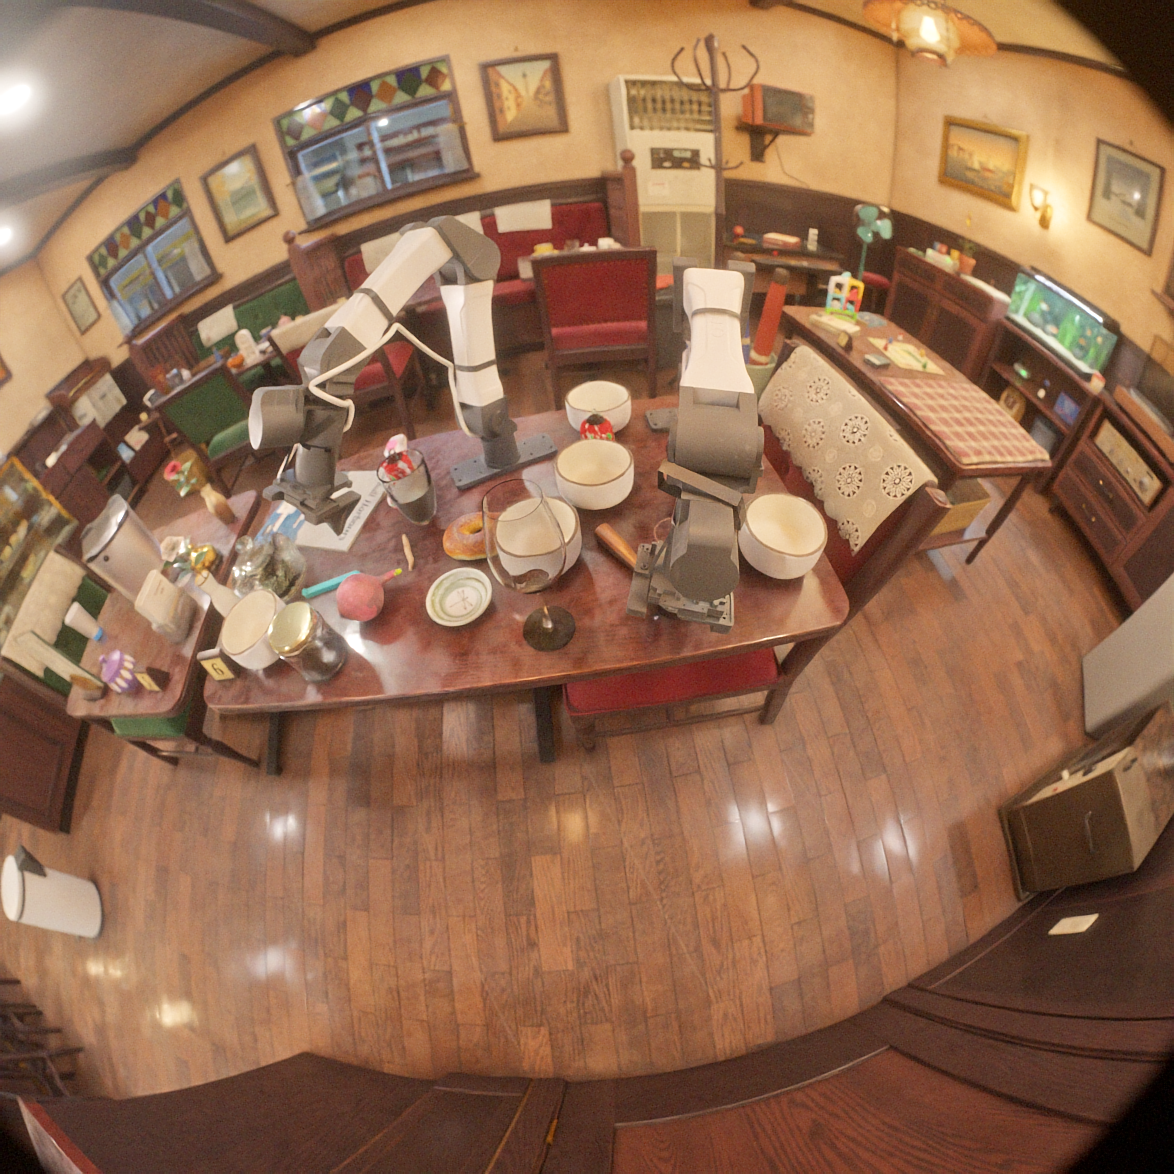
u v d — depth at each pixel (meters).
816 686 1.081
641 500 0.684
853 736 0.976
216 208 1.554
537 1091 0.520
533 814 1.003
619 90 1.316
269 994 0.699
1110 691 0.627
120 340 2.001
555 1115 0.426
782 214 2.091
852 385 1.978
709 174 1.718
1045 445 1.256
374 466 0.856
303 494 0.478
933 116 0.893
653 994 0.698
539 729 1.086
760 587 0.559
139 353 1.727
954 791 0.804
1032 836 0.571
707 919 0.789
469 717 1.180
